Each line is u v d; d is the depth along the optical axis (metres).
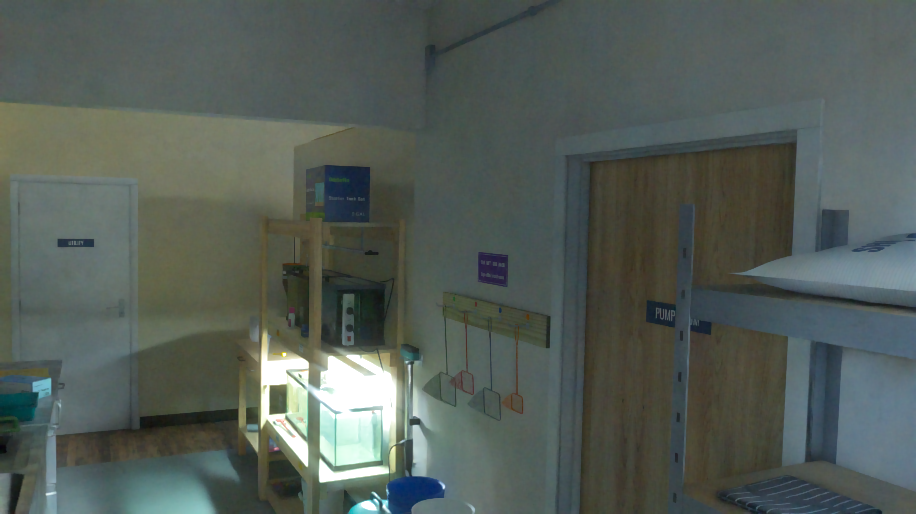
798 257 1.237
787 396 1.664
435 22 3.393
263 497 4.699
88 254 5.952
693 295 1.355
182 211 6.239
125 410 6.138
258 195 6.501
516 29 2.746
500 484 2.871
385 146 3.978
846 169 1.543
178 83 3.018
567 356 2.490
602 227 2.417
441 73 3.337
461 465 3.175
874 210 1.488
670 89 2.016
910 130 1.420
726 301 1.284
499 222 2.869
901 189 1.437
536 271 2.631
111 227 6.013
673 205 2.120
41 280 5.818
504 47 2.826
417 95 3.469
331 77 3.289
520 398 2.734
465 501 3.143
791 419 1.655
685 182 2.077
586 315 2.498
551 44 2.537
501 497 2.865
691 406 2.060
